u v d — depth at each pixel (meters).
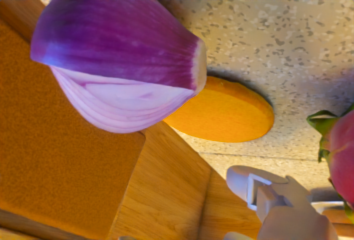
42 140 0.701
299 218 0.179
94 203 0.833
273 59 0.191
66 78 0.175
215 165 0.380
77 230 0.800
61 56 0.131
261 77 0.209
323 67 0.187
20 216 0.695
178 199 1.219
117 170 0.890
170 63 0.139
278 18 0.164
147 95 0.163
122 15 0.134
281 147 0.294
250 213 1.291
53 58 0.132
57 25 0.133
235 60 0.200
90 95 0.173
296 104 0.227
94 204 0.834
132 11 0.136
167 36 0.140
